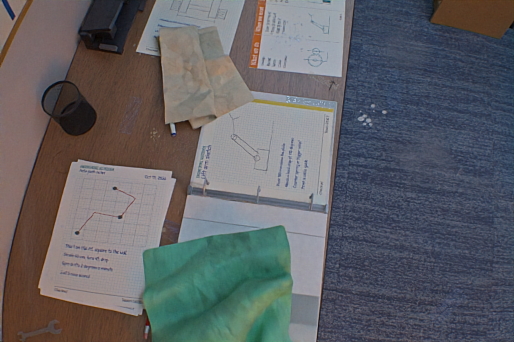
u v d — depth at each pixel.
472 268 1.522
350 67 1.801
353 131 1.700
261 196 0.832
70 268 0.780
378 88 1.769
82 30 0.896
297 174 0.847
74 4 0.898
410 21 1.891
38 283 0.771
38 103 0.836
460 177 1.642
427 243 1.552
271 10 0.991
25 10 0.682
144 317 0.757
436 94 1.765
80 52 0.944
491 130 1.714
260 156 0.860
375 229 1.567
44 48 0.817
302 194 0.833
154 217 0.817
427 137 1.697
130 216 0.817
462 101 1.757
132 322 0.754
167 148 0.869
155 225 0.812
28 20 0.729
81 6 0.933
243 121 0.887
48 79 0.858
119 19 0.962
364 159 1.660
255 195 0.830
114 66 0.933
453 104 1.751
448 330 1.446
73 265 0.782
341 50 0.957
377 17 1.893
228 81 0.921
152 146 0.870
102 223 0.811
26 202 0.824
